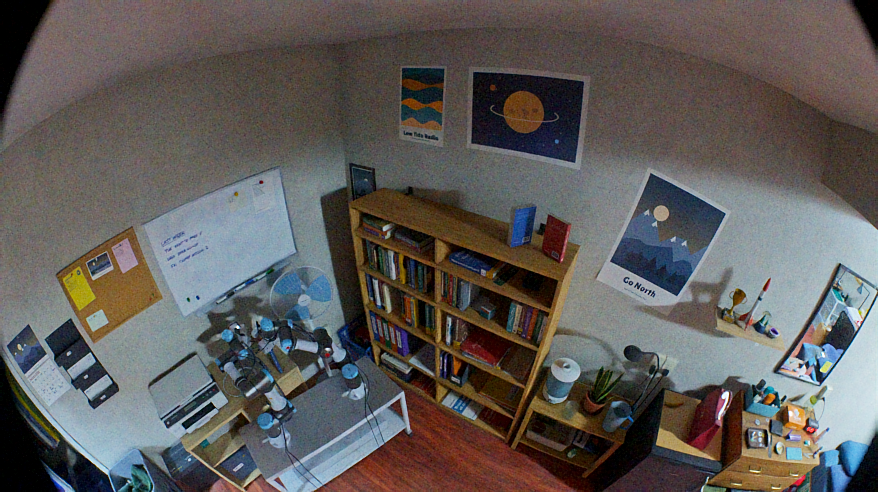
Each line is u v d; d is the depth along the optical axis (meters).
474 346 1.724
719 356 1.131
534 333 1.408
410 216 1.577
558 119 1.216
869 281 0.413
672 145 0.988
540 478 1.640
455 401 2.151
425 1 0.738
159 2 0.254
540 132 1.286
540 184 1.390
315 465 1.402
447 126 1.529
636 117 1.030
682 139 0.953
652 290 1.261
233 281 1.554
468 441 1.927
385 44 1.504
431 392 2.177
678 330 1.241
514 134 1.357
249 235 1.589
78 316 0.659
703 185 0.966
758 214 0.843
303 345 1.313
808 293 0.733
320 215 2.041
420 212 1.620
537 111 1.251
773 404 0.839
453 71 1.377
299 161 1.765
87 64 0.275
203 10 0.408
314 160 1.860
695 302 1.146
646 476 1.085
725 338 1.089
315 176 1.907
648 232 1.182
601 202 1.260
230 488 1.289
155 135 0.945
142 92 0.801
